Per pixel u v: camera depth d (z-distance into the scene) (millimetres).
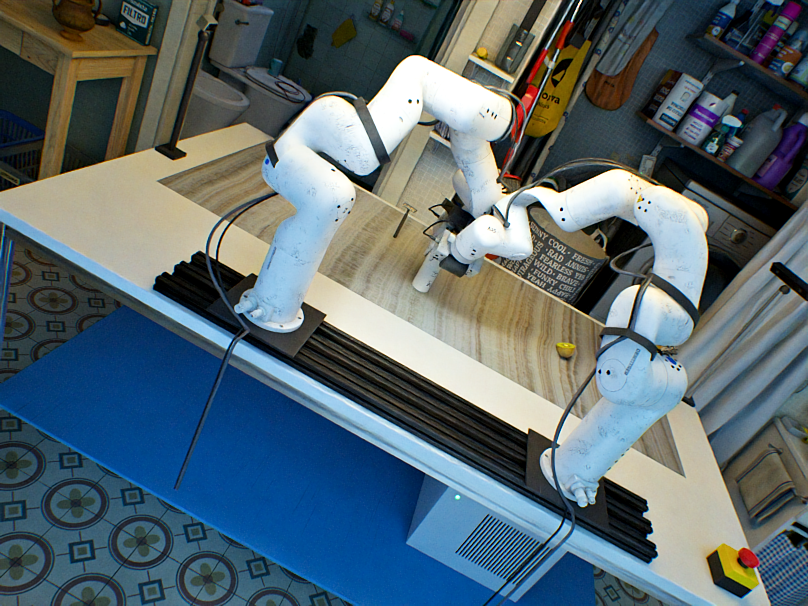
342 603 1598
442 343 1388
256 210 1493
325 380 1059
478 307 1641
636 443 1431
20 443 1531
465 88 993
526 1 1816
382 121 959
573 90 2552
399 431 1059
